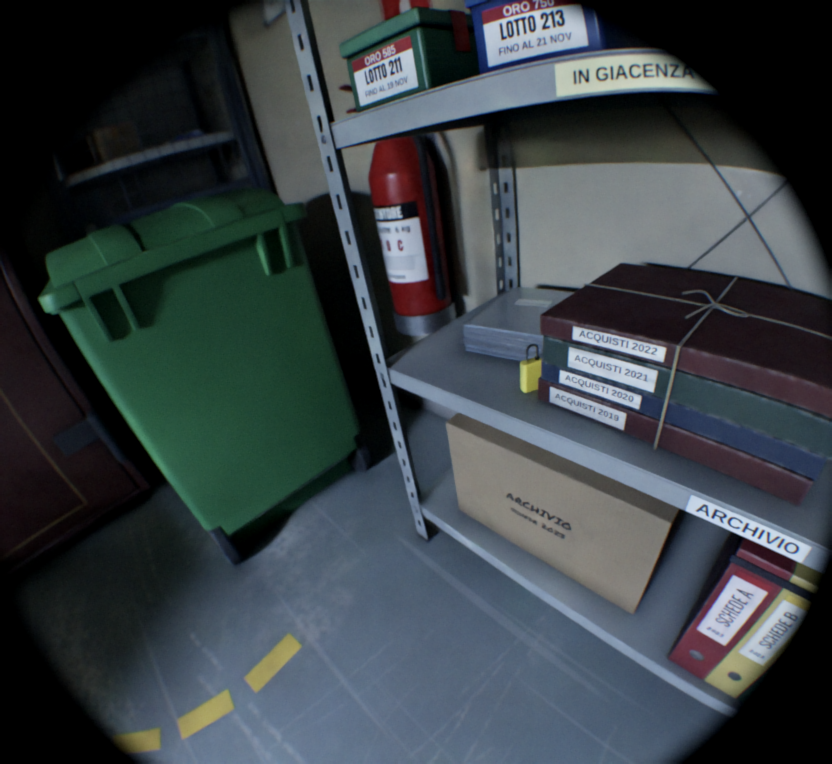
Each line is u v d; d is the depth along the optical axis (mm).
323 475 1162
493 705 643
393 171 762
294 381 880
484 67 320
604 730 572
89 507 1107
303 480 994
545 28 262
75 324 568
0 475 901
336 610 850
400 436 768
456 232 923
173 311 665
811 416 276
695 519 722
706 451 369
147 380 673
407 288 909
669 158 533
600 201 649
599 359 418
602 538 570
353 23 784
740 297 406
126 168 1242
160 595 948
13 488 936
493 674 687
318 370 913
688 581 628
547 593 670
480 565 881
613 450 424
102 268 560
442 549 934
